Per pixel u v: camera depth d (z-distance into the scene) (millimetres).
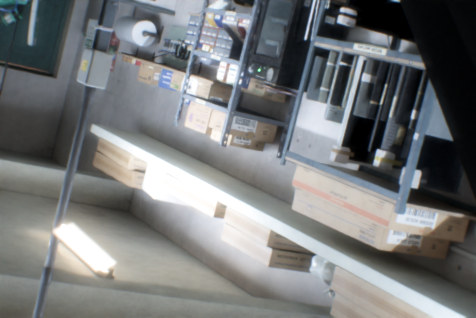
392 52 5204
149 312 5388
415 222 5110
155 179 7672
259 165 7321
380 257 5589
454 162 5125
